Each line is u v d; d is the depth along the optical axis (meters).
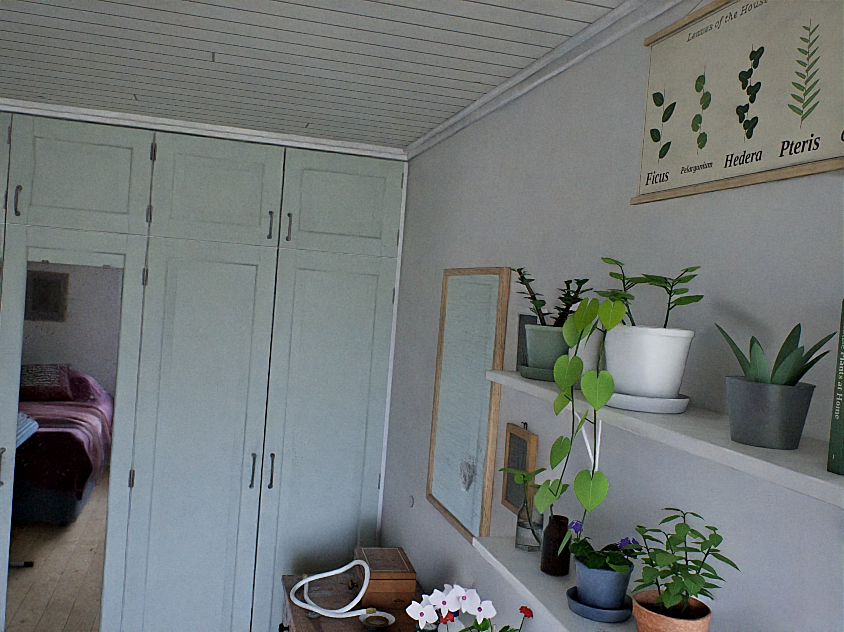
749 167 1.200
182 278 3.115
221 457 3.187
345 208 3.271
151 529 3.136
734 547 1.181
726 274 1.242
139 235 3.083
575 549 1.336
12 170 2.936
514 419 2.038
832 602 0.995
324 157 3.237
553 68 1.908
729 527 1.195
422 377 2.916
